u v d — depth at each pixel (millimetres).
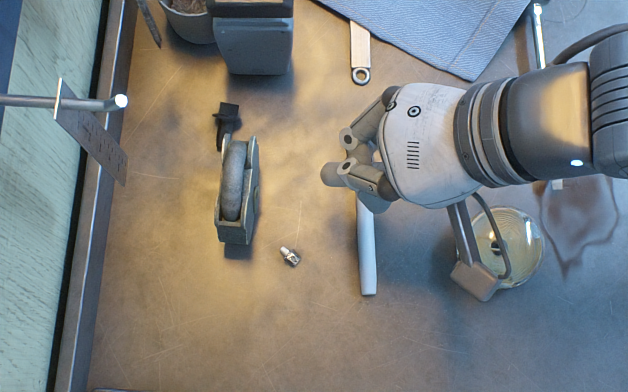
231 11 613
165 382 695
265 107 742
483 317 708
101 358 698
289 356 700
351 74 746
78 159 688
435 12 757
